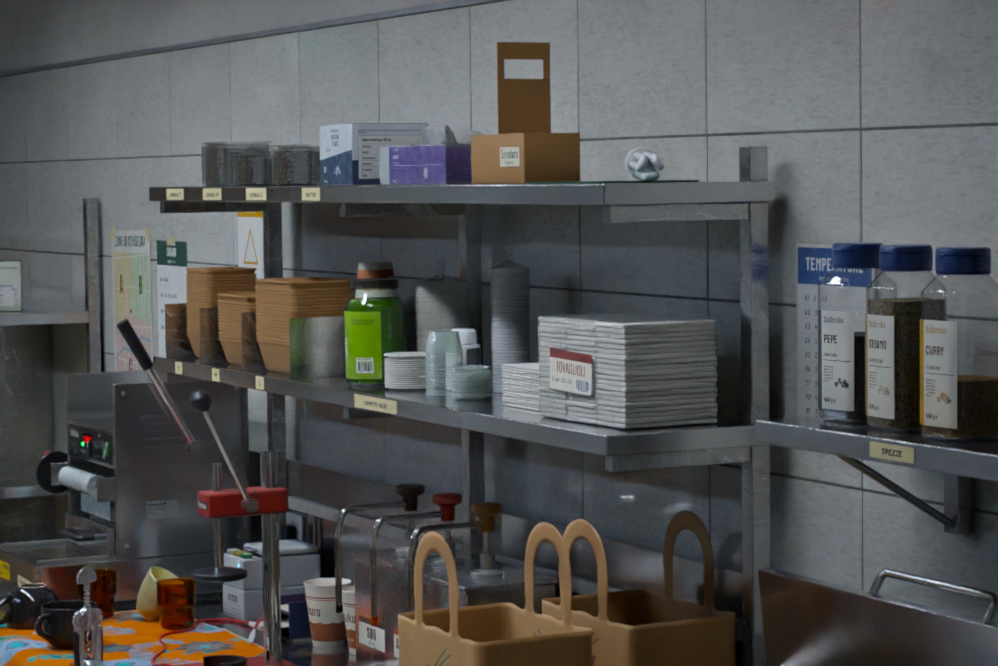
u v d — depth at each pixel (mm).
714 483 3795
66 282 6683
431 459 4689
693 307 3828
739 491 3733
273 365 4648
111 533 5208
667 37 3863
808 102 3528
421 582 3580
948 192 3250
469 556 4383
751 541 3597
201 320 4913
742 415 3605
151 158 6031
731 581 3710
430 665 3564
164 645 4731
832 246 3195
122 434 5187
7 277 6403
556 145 3830
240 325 4785
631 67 3966
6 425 6722
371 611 4231
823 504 3536
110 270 6346
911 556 3354
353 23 4931
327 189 4293
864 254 3164
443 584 4121
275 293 4594
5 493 6309
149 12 6012
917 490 3337
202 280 4986
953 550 3271
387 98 4799
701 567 3784
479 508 4131
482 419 3797
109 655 4669
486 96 4424
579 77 4118
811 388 3539
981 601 3223
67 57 6607
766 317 3585
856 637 3290
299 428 5262
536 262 4280
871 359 3088
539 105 3921
